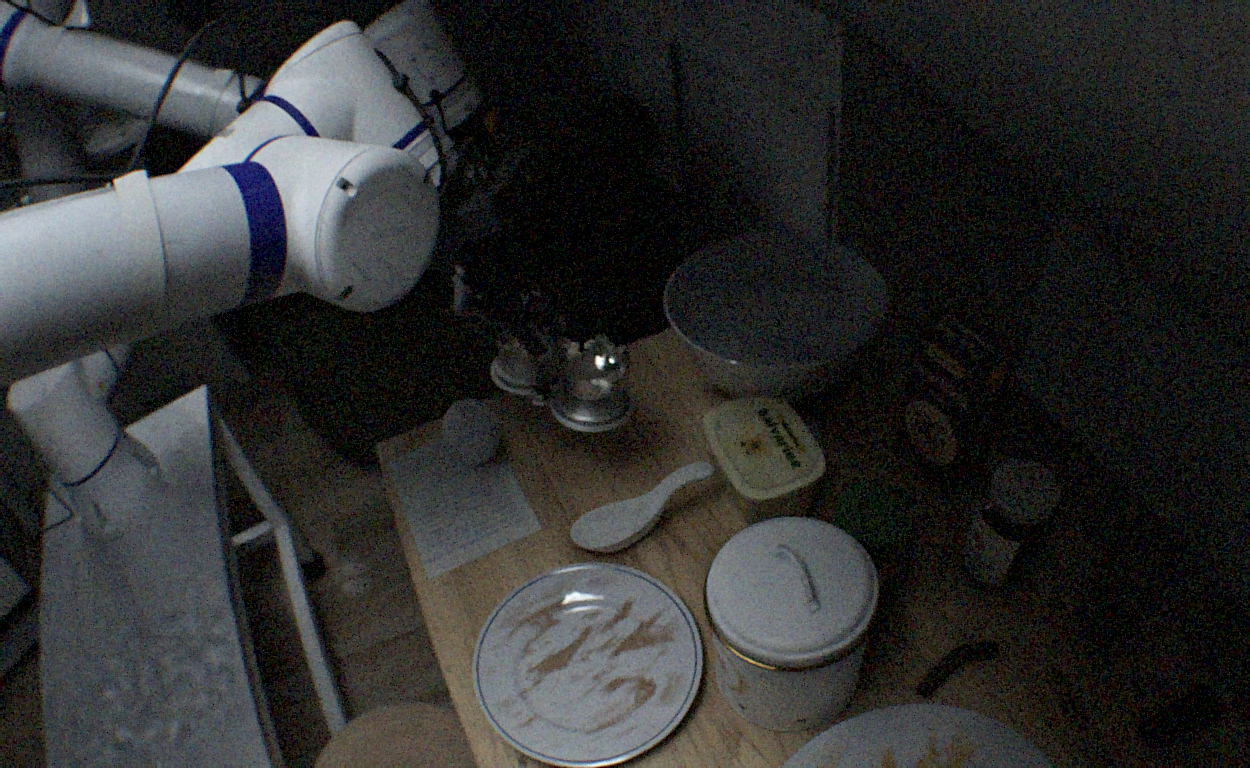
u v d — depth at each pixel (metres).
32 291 0.235
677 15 1.480
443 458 0.816
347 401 1.487
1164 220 0.780
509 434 0.838
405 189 0.416
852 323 0.882
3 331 0.223
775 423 0.748
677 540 0.728
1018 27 0.510
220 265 0.338
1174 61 0.349
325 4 1.953
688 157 1.801
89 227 0.265
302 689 1.362
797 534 0.551
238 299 0.367
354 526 1.682
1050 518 0.633
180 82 0.645
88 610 0.831
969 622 0.641
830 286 0.906
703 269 0.892
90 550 0.914
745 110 1.455
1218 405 1.305
